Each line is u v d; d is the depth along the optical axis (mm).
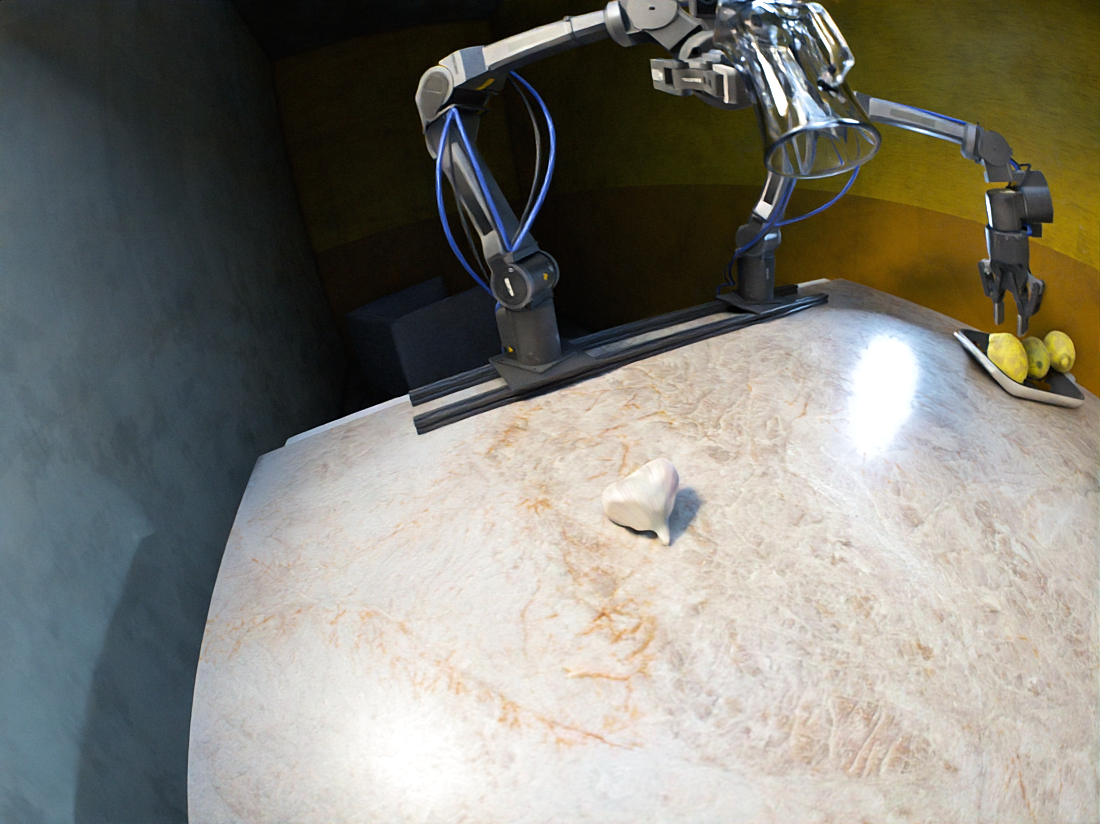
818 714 162
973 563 194
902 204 721
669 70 195
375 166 2683
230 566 330
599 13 255
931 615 180
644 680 213
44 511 233
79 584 264
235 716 189
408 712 208
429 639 257
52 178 214
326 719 199
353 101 2308
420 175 2878
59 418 301
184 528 607
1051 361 315
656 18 236
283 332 1713
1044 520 181
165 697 338
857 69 600
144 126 495
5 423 175
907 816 81
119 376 488
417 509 381
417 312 1640
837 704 162
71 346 342
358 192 2733
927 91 457
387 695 218
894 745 123
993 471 257
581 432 452
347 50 2027
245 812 124
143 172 543
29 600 153
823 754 139
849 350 527
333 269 2954
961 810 60
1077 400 243
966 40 249
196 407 794
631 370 562
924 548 227
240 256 1278
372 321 1695
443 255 3311
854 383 447
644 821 137
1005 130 315
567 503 360
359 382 2995
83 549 298
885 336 555
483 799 157
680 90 191
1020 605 142
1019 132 280
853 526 270
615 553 304
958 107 403
